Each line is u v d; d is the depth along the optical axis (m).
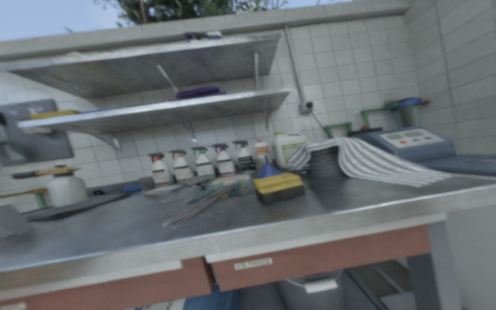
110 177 0.795
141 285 0.195
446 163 0.445
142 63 0.576
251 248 0.168
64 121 0.516
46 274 0.147
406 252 0.211
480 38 0.604
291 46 0.777
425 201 0.163
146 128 0.790
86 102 0.768
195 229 0.170
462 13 0.631
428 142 0.548
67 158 0.779
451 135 0.763
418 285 0.256
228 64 0.662
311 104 0.741
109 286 0.193
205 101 0.536
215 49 0.561
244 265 0.200
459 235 0.416
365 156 0.305
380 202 0.167
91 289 0.192
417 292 0.262
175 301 0.350
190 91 0.525
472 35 0.621
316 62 0.816
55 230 0.246
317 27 0.804
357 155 0.308
